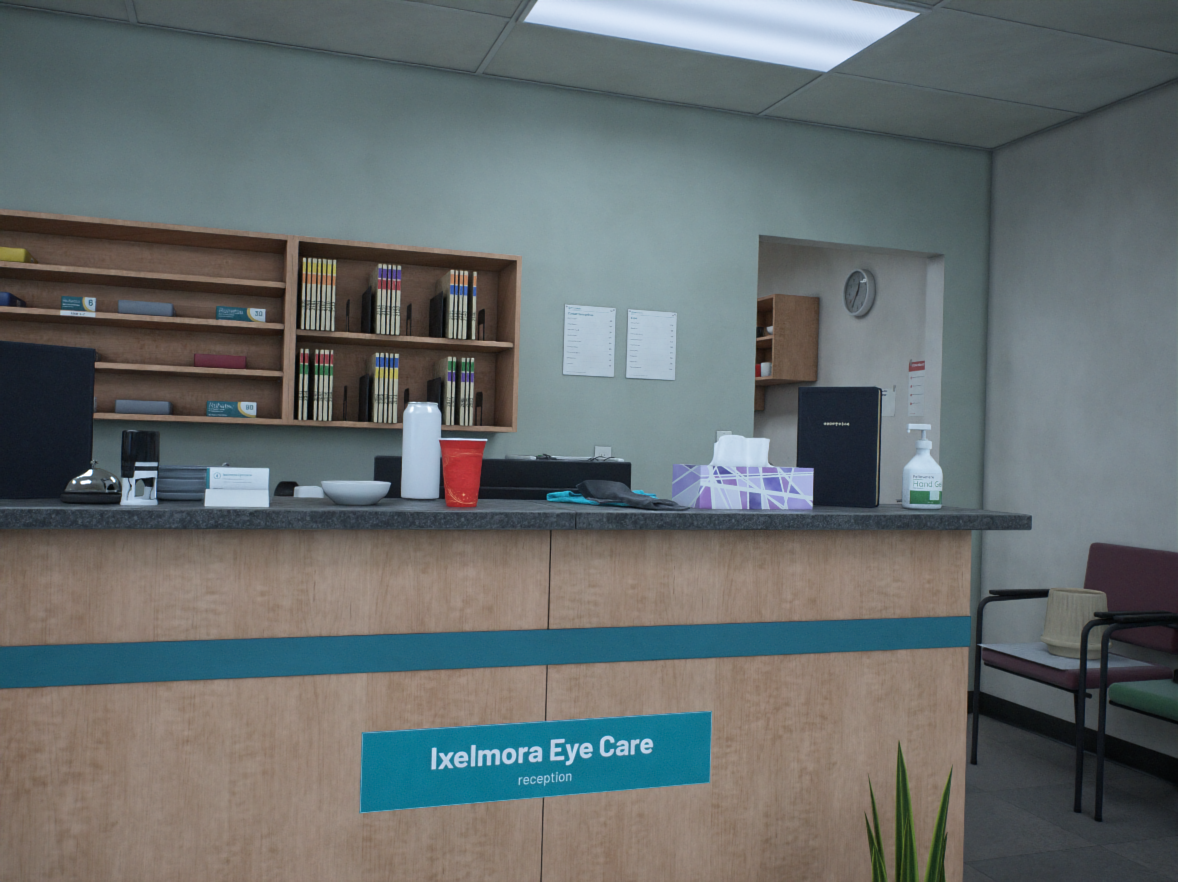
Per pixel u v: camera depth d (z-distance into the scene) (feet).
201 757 5.141
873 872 5.552
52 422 5.148
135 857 5.045
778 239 14.602
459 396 11.975
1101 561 12.994
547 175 13.306
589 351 13.487
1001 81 12.728
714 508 5.906
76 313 10.669
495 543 5.625
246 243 11.582
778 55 12.004
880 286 18.199
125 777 5.029
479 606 5.598
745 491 5.970
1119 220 13.284
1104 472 13.396
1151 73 12.331
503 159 13.116
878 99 13.495
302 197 12.317
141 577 5.048
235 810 5.194
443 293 12.236
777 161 14.392
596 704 5.819
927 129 14.675
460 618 5.564
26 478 5.063
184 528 4.716
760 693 6.156
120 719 5.020
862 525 5.885
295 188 12.290
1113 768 12.864
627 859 5.884
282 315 11.989
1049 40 11.449
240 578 5.197
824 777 6.301
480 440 5.367
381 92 12.615
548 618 5.738
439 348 12.576
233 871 5.192
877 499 6.572
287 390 11.318
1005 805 11.374
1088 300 13.731
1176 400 12.401
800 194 14.512
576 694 5.780
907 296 17.455
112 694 5.008
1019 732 14.438
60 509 4.548
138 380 11.680
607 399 13.587
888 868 6.453
